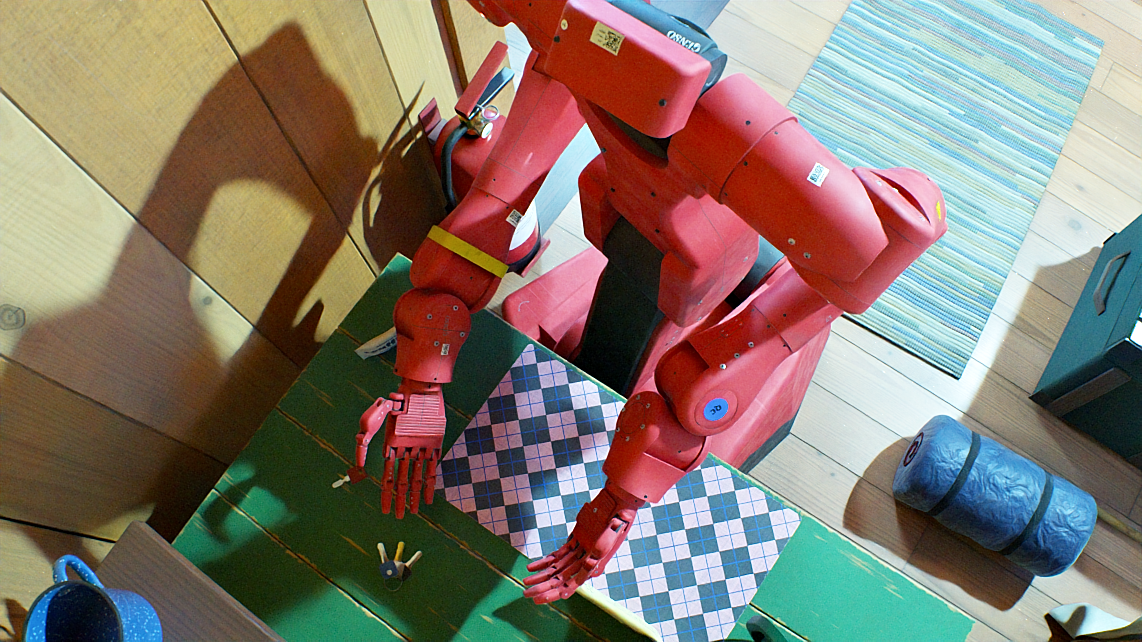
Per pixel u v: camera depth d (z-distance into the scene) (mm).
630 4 727
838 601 1164
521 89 1116
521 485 1221
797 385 1762
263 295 1265
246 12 903
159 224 976
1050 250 2141
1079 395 1835
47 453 1006
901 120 2259
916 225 718
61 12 696
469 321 1130
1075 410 1914
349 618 1170
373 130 1273
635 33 682
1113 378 1697
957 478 1772
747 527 1197
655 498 1044
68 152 795
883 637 1147
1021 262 2132
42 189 790
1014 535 1761
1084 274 2119
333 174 1247
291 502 1221
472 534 1204
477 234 1116
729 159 727
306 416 1260
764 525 1197
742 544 1190
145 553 728
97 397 1042
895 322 2078
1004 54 2324
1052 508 1737
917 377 2044
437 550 1198
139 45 799
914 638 1145
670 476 1043
